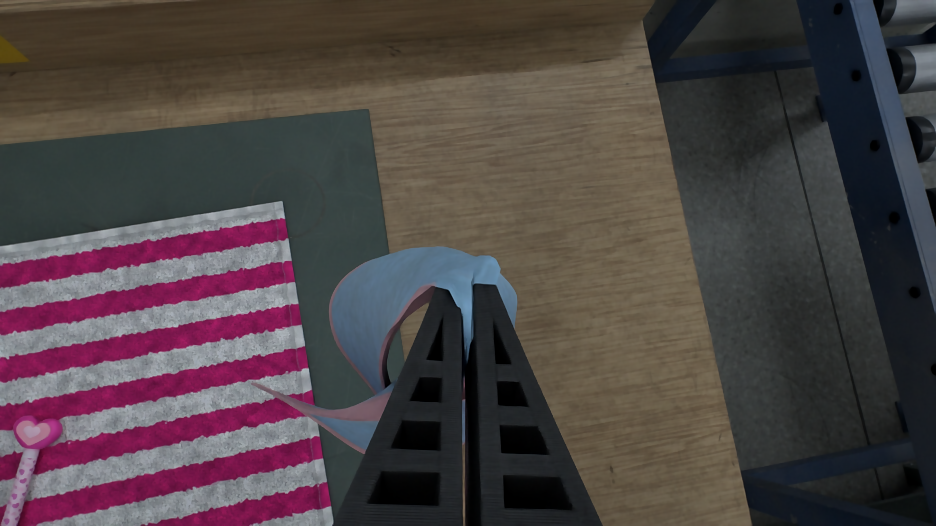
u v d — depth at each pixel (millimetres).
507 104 633
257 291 563
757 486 1016
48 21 515
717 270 1551
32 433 508
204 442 536
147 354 543
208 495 529
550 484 89
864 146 700
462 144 619
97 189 566
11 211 554
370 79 619
